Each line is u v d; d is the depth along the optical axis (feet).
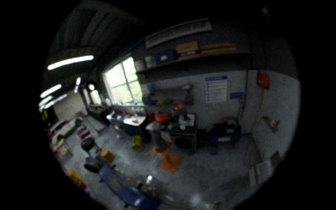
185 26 4.024
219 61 4.278
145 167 4.864
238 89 4.405
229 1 1.924
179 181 3.464
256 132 3.991
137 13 3.306
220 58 4.178
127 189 1.590
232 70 4.148
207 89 5.270
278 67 1.561
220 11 2.723
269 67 2.444
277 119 1.784
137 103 8.738
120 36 5.556
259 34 2.148
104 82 9.759
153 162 5.339
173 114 3.682
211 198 1.571
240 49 3.387
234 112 5.084
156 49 5.389
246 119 4.818
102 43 5.343
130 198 1.141
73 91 16.357
